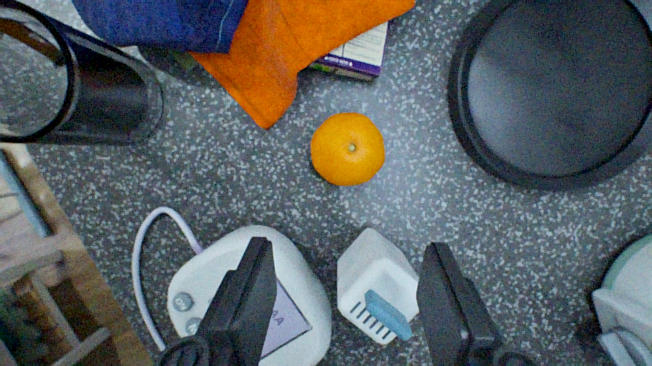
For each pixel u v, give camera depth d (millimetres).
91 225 260
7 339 1021
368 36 212
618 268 255
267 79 229
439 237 264
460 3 239
